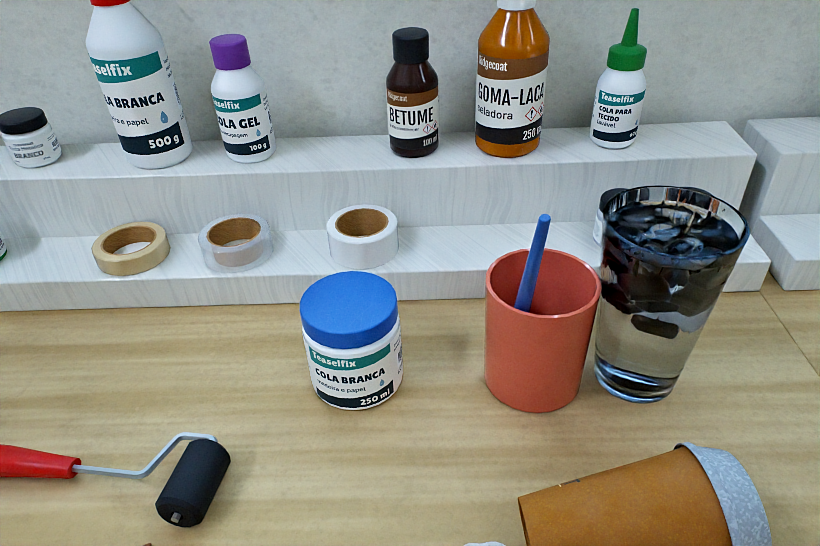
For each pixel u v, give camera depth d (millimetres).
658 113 642
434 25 590
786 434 453
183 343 554
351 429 471
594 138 596
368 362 454
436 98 572
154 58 549
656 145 595
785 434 453
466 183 593
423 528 406
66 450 469
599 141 592
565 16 585
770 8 580
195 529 413
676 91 627
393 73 559
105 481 446
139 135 575
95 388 516
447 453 450
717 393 484
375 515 415
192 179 593
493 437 460
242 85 559
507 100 552
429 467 442
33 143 597
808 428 456
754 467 432
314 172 587
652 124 631
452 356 527
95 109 645
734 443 448
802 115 642
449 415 477
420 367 518
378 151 612
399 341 477
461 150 606
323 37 598
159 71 557
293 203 608
